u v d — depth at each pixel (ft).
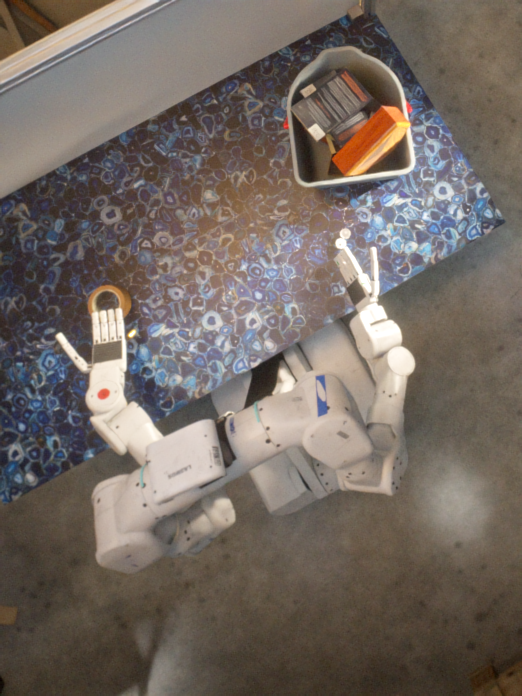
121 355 4.853
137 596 7.153
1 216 5.559
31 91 4.261
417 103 5.786
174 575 7.208
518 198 8.178
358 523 7.344
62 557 7.239
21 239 5.516
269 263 5.478
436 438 7.553
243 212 5.572
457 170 5.654
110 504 3.504
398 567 7.238
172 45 4.744
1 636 7.034
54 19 6.368
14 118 4.462
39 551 7.250
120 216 5.562
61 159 5.538
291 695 6.928
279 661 7.009
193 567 7.229
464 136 8.352
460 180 5.635
